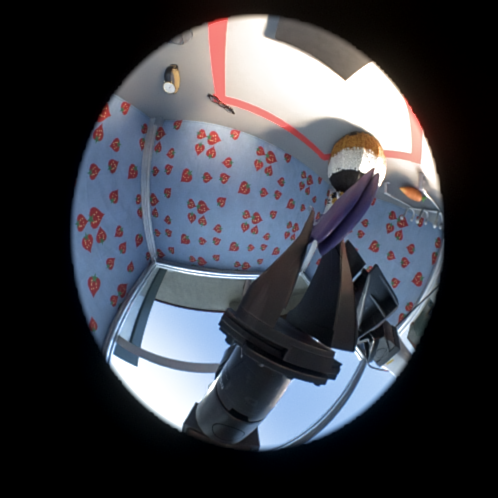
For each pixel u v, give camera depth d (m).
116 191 0.129
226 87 0.136
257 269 0.741
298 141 0.333
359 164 0.143
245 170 0.462
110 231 0.121
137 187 0.250
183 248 0.511
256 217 0.579
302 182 0.574
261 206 0.562
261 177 0.498
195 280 1.055
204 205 0.467
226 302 1.355
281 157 0.481
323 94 0.095
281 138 0.359
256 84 0.125
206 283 1.115
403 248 0.160
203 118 0.276
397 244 0.198
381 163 0.104
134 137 0.130
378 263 0.299
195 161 0.371
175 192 0.390
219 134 0.355
